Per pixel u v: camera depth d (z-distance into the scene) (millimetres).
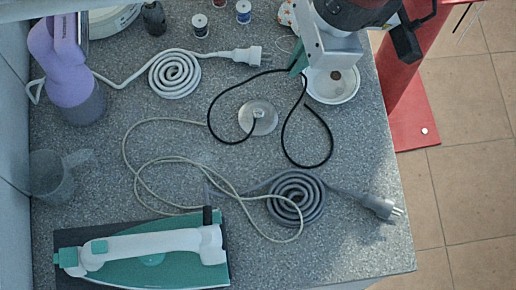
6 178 871
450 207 1907
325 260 948
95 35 1046
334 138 1014
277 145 1008
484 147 1977
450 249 1863
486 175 1945
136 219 961
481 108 2023
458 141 1981
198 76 1037
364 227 967
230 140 1008
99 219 959
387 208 941
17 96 964
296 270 942
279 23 1082
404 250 956
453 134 1989
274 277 938
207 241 815
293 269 942
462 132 1992
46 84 915
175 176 986
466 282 1830
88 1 275
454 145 1977
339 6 704
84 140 1002
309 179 976
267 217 968
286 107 1030
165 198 974
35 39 775
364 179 992
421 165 1951
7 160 884
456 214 1900
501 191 1929
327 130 1018
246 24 1080
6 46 930
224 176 988
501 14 2150
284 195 975
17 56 983
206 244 813
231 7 1091
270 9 1091
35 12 274
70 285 919
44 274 928
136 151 998
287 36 1074
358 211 975
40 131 1005
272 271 941
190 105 1027
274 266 943
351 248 955
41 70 1042
